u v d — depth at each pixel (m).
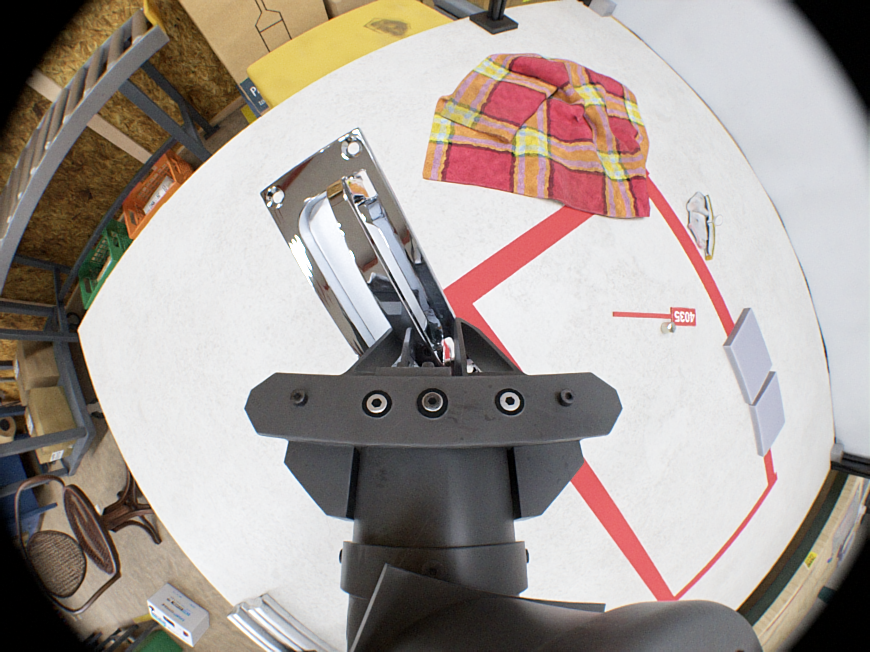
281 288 0.284
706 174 0.312
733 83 0.248
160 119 0.506
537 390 0.078
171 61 0.582
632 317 0.291
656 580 0.268
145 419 0.266
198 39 0.589
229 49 0.519
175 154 0.879
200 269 0.282
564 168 0.292
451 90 0.305
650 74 0.324
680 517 0.276
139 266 0.280
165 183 0.890
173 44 0.525
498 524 0.073
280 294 0.283
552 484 0.088
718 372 0.291
